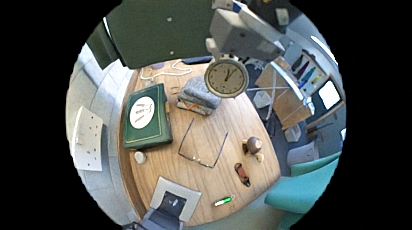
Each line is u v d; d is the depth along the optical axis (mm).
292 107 1089
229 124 331
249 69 2386
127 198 92
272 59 95
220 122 331
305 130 1554
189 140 284
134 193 130
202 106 315
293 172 145
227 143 294
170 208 107
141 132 193
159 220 54
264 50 76
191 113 334
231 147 288
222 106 367
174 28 115
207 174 236
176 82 407
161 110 233
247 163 263
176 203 140
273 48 67
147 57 151
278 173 237
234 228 78
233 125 331
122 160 164
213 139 296
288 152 1173
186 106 322
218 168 249
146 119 213
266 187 208
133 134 185
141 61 148
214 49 98
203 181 223
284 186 97
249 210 140
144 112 222
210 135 302
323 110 860
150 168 215
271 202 78
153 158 234
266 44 64
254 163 263
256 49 77
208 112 314
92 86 77
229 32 54
